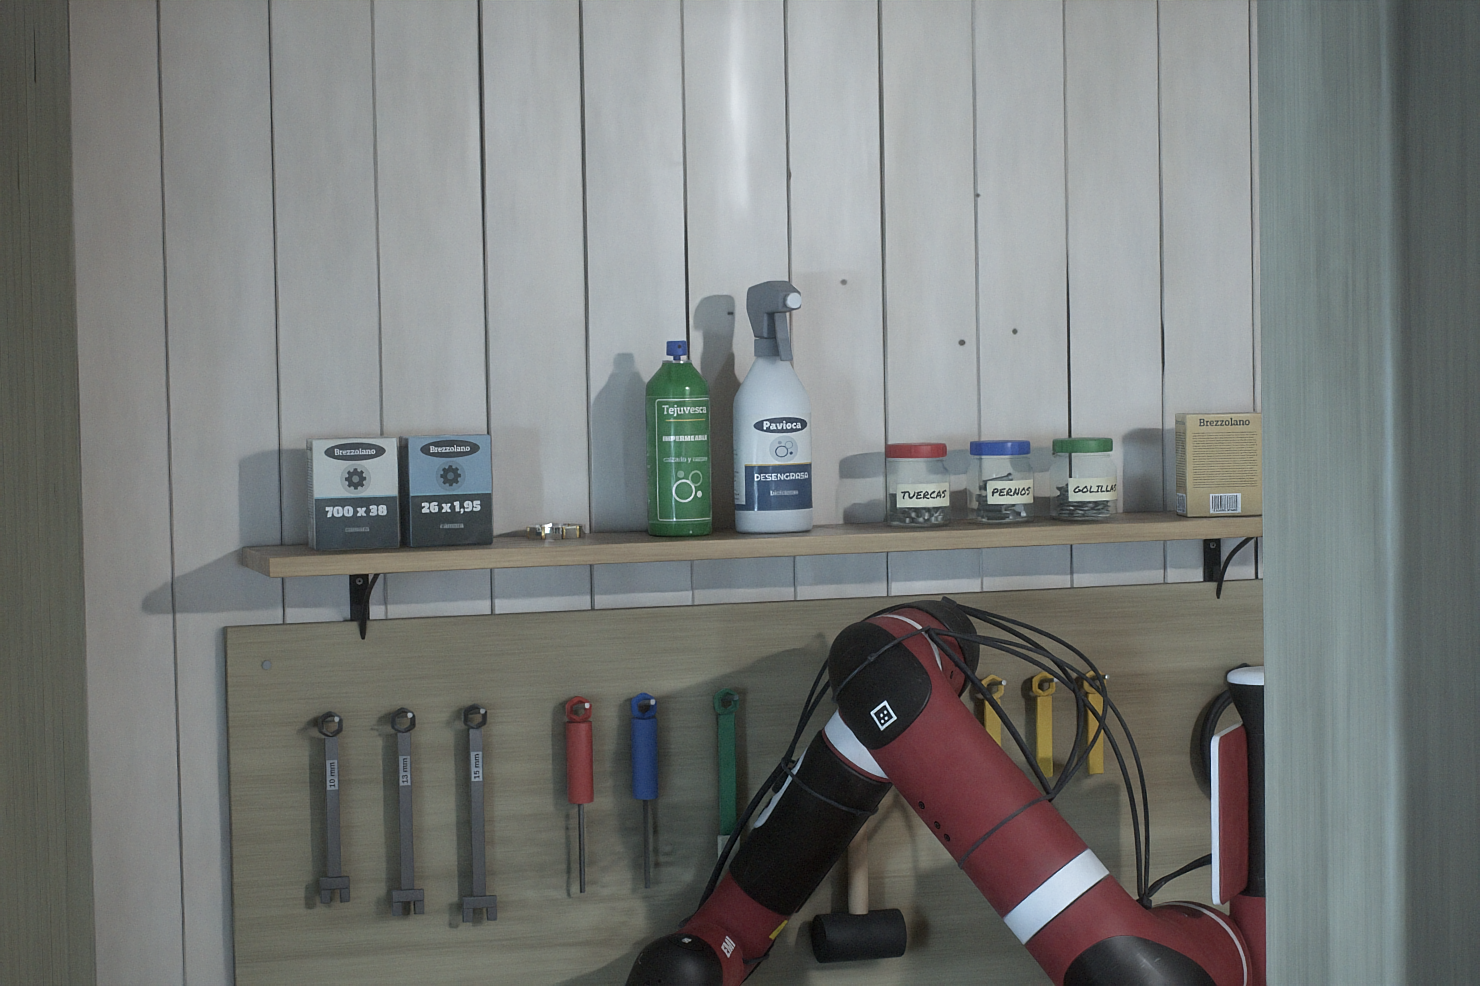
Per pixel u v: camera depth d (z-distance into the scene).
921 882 3.589
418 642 3.410
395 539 3.305
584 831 3.472
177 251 3.335
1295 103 1.173
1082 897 3.084
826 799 3.349
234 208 3.351
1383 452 1.121
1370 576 1.132
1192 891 3.687
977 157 3.590
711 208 3.503
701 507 3.393
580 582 3.479
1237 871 3.185
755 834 3.405
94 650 3.329
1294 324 1.180
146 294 3.328
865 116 3.550
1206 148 3.672
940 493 3.468
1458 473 1.125
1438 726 1.127
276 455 3.376
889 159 3.559
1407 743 1.124
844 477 3.561
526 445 3.454
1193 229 3.671
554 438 3.463
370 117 3.388
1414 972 1.129
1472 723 1.131
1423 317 1.118
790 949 3.547
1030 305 3.617
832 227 3.544
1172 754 3.672
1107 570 3.658
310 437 3.385
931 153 3.574
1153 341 3.663
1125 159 3.643
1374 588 1.130
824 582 3.560
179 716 3.357
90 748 3.332
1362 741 1.141
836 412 3.555
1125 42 3.636
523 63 3.434
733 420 3.425
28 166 3.730
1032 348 3.620
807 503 3.434
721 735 3.485
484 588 3.447
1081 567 3.649
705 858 3.514
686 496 3.384
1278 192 1.188
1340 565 1.153
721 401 3.516
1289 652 1.192
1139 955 3.072
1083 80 3.623
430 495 3.315
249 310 3.360
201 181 3.340
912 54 3.562
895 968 3.584
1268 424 1.202
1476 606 1.130
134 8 3.312
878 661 3.161
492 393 3.440
